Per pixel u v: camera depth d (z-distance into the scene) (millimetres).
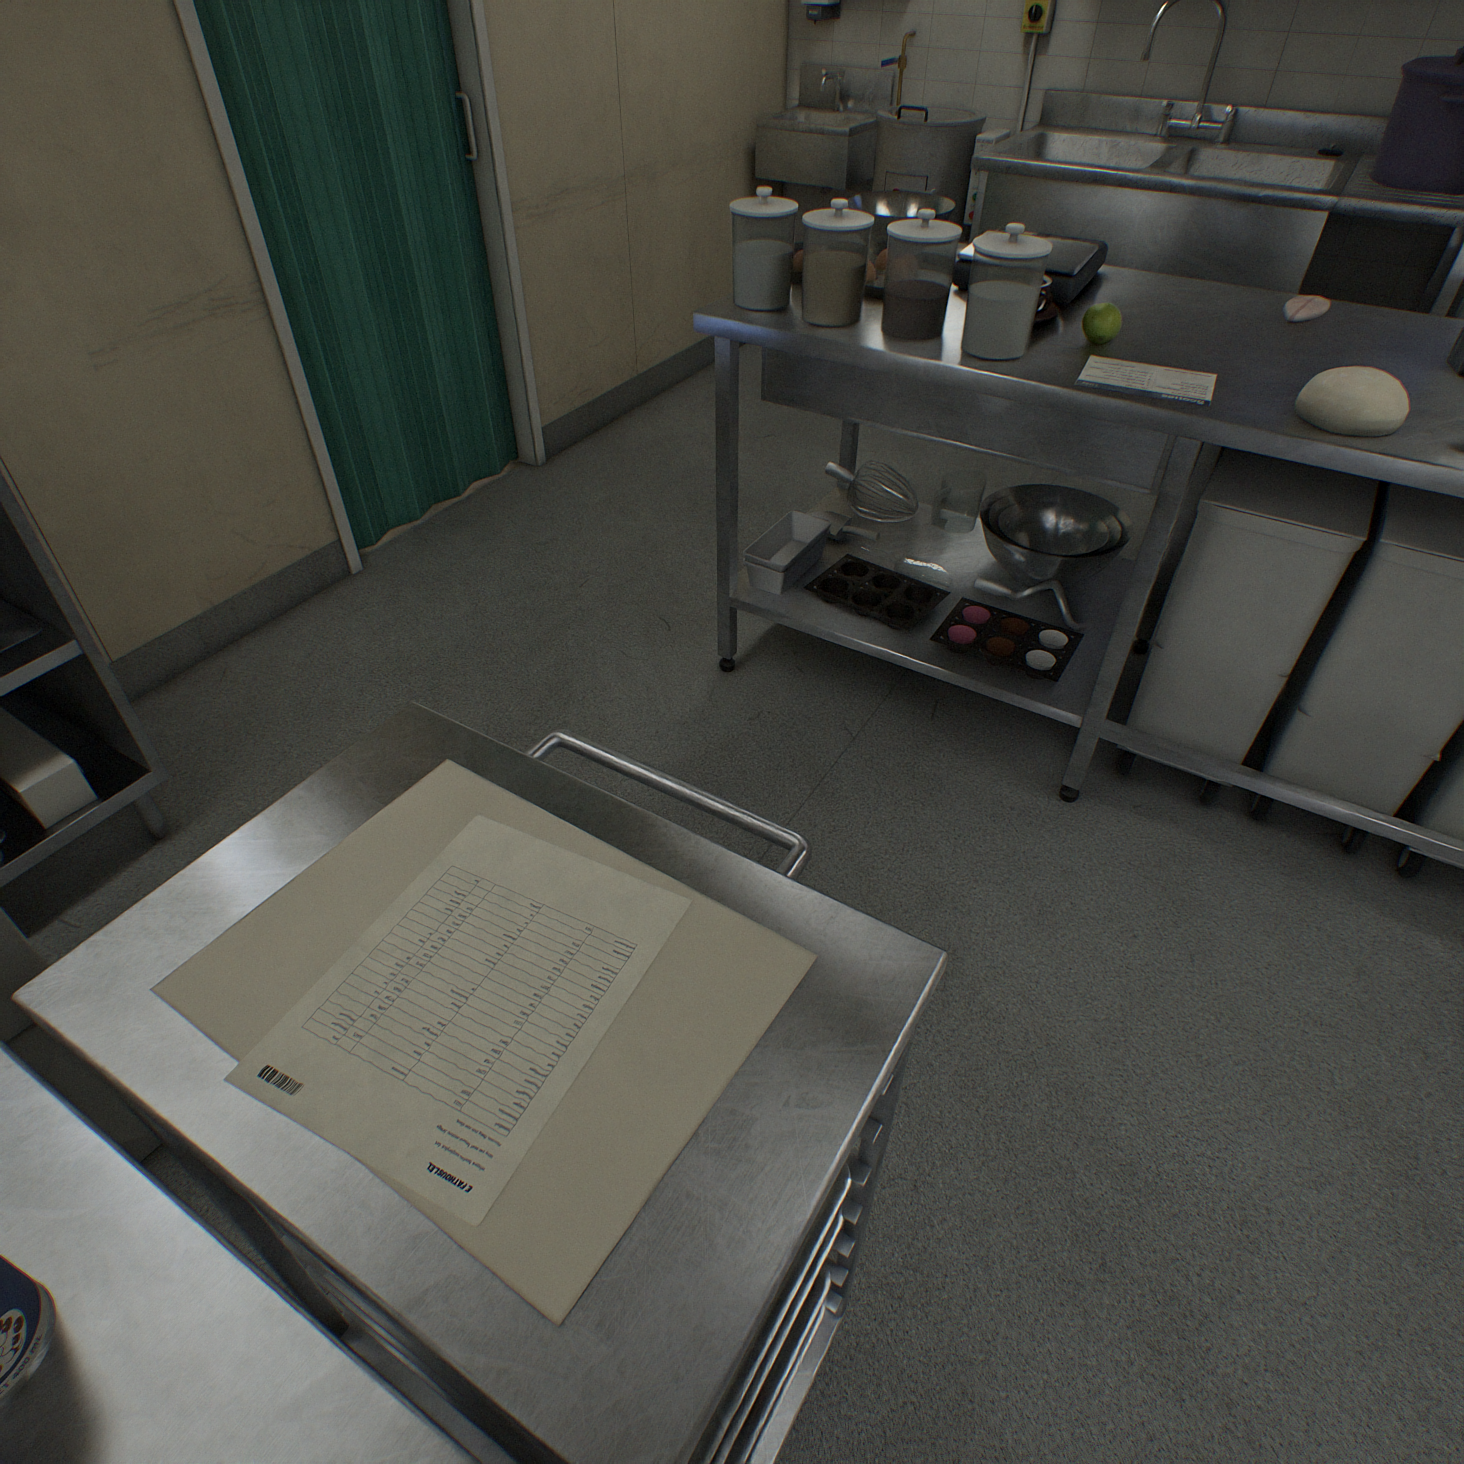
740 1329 532
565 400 3353
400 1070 648
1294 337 1741
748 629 2590
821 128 3511
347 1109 626
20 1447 490
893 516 2499
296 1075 645
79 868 1948
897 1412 1247
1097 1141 1520
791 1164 601
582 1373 516
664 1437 494
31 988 698
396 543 2935
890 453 3417
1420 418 1468
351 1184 592
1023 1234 1414
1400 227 3078
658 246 3496
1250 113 3101
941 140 3240
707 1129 618
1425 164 2582
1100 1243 1405
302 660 2482
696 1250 563
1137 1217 1432
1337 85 2965
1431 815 1805
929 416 1863
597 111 2999
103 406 2061
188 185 2051
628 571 2814
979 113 3339
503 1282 550
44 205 1842
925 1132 1531
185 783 2136
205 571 2402
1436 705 1674
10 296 1847
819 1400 1257
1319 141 3050
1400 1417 1243
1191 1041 1654
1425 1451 1216
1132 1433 1230
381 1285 549
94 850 1985
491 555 2882
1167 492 1597
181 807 2079
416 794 849
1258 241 2732
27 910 1867
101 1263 556
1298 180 3010
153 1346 524
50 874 1936
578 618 2629
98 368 2026
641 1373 516
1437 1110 1560
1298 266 2715
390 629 2588
